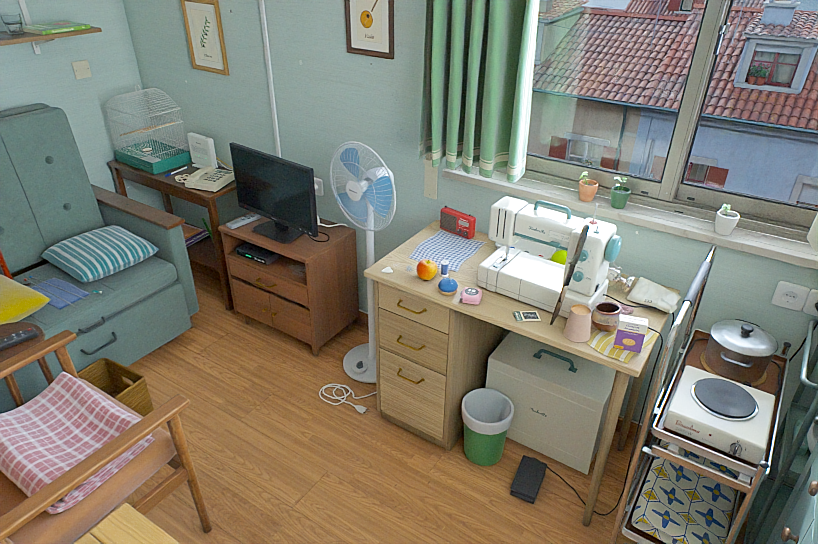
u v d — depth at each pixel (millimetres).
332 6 2340
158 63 3076
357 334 2986
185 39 2886
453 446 2367
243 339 2946
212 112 3008
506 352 2307
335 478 2234
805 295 1831
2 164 2512
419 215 2549
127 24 3072
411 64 2254
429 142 2243
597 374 2204
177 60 2984
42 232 2696
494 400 2312
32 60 2758
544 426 2274
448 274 2070
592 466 2294
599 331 1796
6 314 2257
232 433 2421
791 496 1658
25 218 2627
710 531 1805
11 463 1659
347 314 2904
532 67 1888
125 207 2815
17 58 2706
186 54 2928
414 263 2132
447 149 2100
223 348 2885
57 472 1633
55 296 2479
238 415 2506
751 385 1733
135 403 2404
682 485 1948
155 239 2764
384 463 2296
